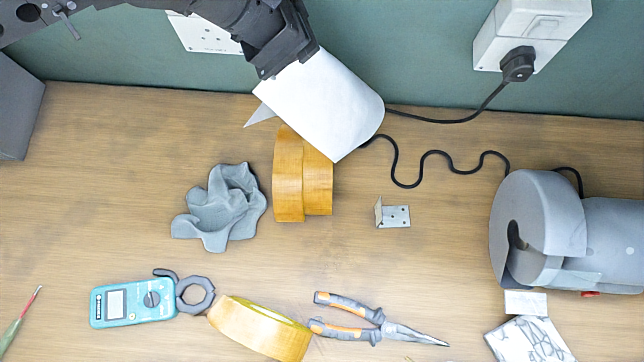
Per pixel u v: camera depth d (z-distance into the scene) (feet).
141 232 2.393
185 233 2.371
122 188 2.466
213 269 2.333
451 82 2.358
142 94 2.637
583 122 2.567
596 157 2.503
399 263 2.336
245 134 2.557
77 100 2.628
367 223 2.400
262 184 2.468
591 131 2.550
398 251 2.355
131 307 2.184
